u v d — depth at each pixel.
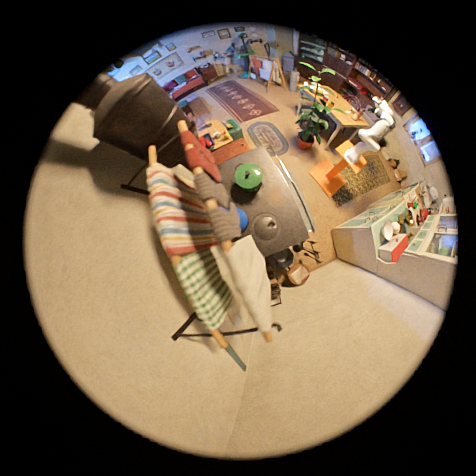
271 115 1.463
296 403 0.182
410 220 0.385
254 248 0.492
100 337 0.091
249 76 1.209
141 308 0.256
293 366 0.445
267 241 0.888
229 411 0.188
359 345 0.302
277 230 0.868
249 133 1.583
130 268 0.278
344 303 0.711
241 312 0.892
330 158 1.366
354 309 0.580
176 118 0.243
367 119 0.520
